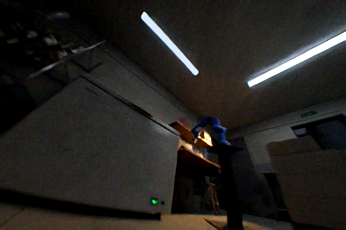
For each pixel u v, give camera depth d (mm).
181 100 3039
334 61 1492
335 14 1103
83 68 1454
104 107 768
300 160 670
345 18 1104
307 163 634
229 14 1416
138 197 670
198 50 1905
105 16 1705
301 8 1161
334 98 1976
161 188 808
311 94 2061
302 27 1305
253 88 2286
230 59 1914
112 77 1744
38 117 498
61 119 565
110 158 658
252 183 2325
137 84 2091
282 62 1741
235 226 781
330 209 464
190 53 1976
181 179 1341
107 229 411
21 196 443
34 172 417
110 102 817
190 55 2005
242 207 2219
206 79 2353
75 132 587
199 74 2289
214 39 1714
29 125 464
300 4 1135
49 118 529
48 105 546
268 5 1236
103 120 726
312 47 1447
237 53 1807
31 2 856
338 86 1775
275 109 2617
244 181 2471
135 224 542
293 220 547
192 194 1359
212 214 1419
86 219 445
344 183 472
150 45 1989
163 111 2298
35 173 418
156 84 2544
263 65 1863
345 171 491
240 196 2366
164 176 872
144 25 1735
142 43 1984
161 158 929
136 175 723
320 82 1820
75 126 599
